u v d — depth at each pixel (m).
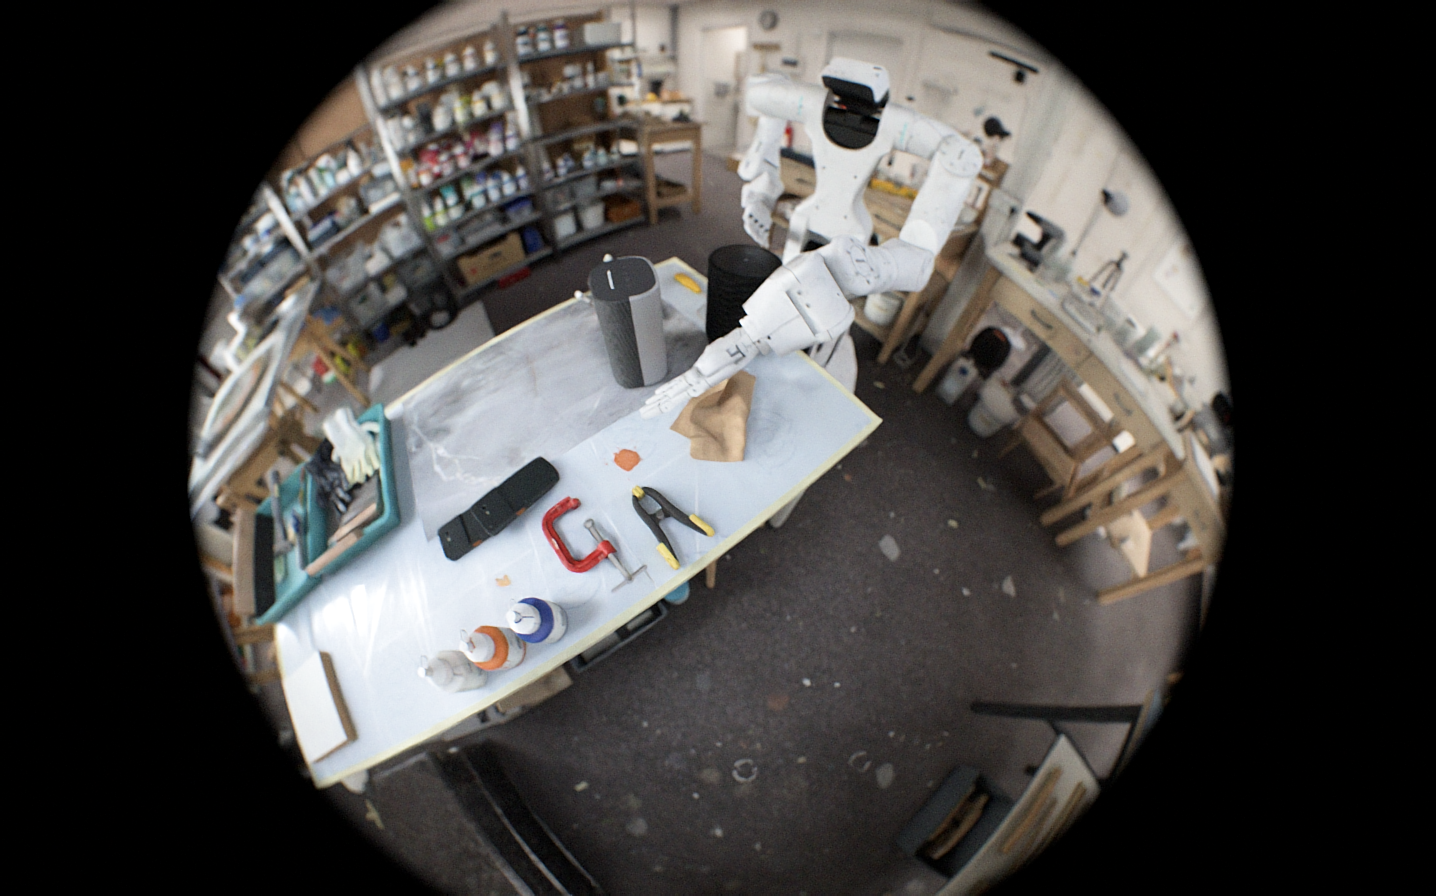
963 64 1.243
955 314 1.614
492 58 0.913
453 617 0.469
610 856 0.652
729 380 0.717
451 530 0.528
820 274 0.345
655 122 1.872
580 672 1.023
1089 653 0.932
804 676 1.041
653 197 2.404
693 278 0.954
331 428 0.563
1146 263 1.048
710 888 0.595
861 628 1.124
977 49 1.050
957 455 1.522
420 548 0.525
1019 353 2.027
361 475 0.566
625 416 0.691
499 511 0.531
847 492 1.411
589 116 1.965
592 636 0.479
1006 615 1.103
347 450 0.593
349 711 0.327
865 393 1.697
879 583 1.211
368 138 1.016
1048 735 0.771
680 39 2.864
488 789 0.637
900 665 1.042
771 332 0.382
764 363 0.779
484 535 0.534
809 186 1.435
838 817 0.746
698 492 0.613
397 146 0.979
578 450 0.650
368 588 0.467
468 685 0.375
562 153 2.111
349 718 0.319
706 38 2.724
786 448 0.665
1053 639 1.011
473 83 1.221
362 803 0.514
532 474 0.591
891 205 1.192
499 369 0.758
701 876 0.626
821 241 0.812
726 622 1.142
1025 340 2.136
